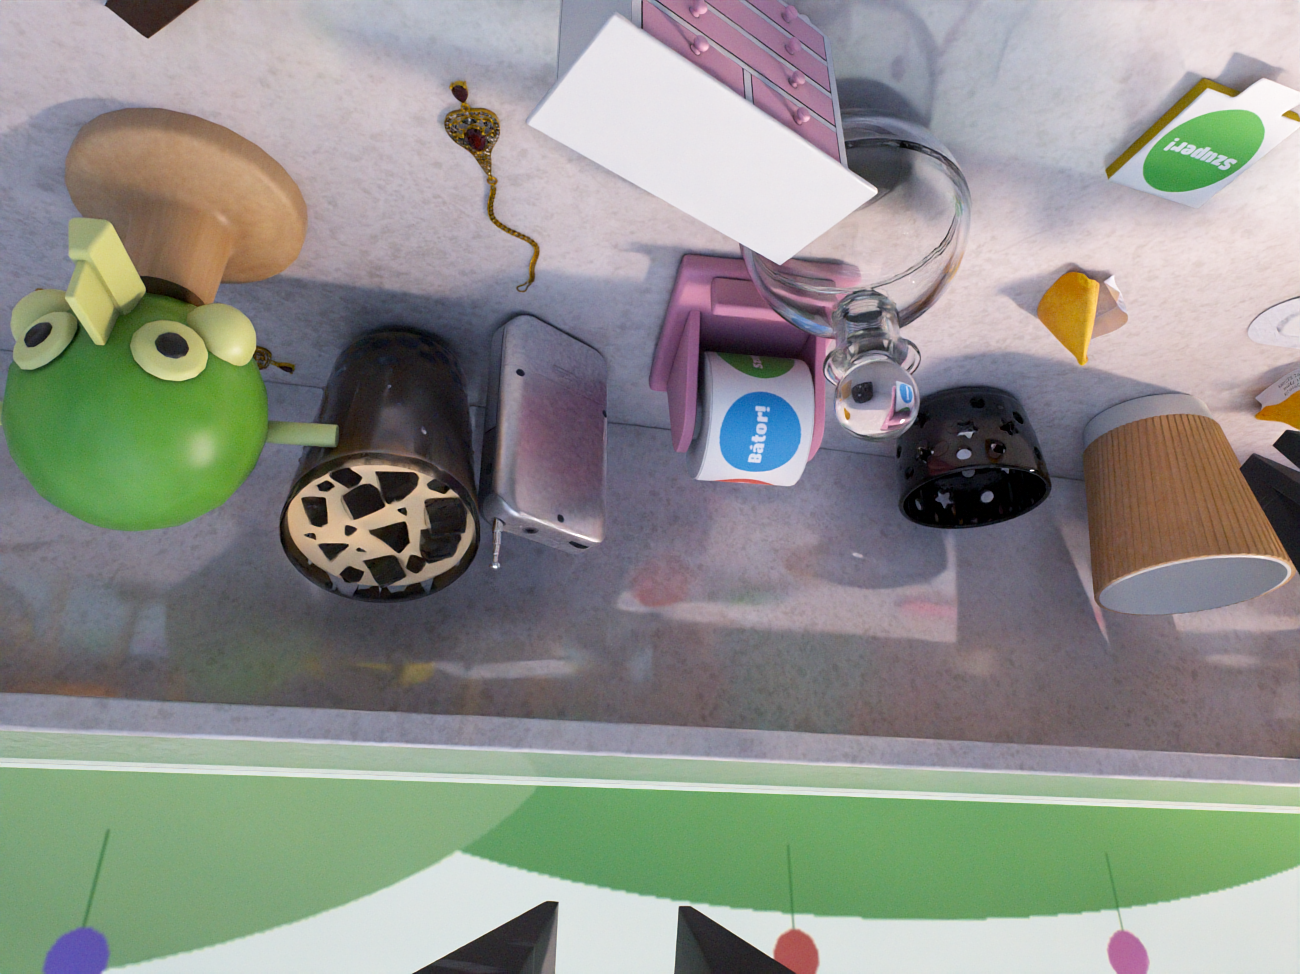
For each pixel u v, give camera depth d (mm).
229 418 349
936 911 488
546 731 405
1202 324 488
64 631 450
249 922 414
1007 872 507
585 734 408
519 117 366
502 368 459
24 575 457
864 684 539
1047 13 324
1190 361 519
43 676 439
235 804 433
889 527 593
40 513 473
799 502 585
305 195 404
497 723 401
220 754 403
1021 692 561
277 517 501
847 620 555
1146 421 542
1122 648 594
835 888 481
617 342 503
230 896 416
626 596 528
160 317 341
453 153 382
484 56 340
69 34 332
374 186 399
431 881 439
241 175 375
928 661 556
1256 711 597
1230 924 525
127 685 446
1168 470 521
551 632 508
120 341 328
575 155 383
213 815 429
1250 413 570
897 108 362
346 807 444
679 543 552
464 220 418
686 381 453
